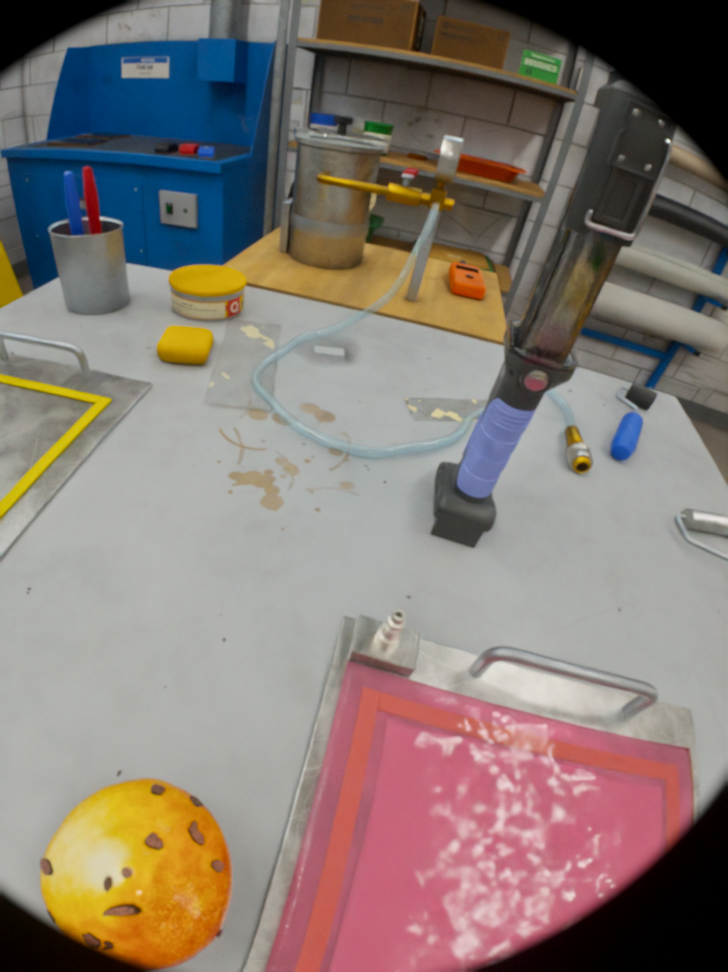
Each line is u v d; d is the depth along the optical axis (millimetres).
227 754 257
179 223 1921
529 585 372
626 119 178
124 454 431
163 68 2058
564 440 538
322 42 1548
